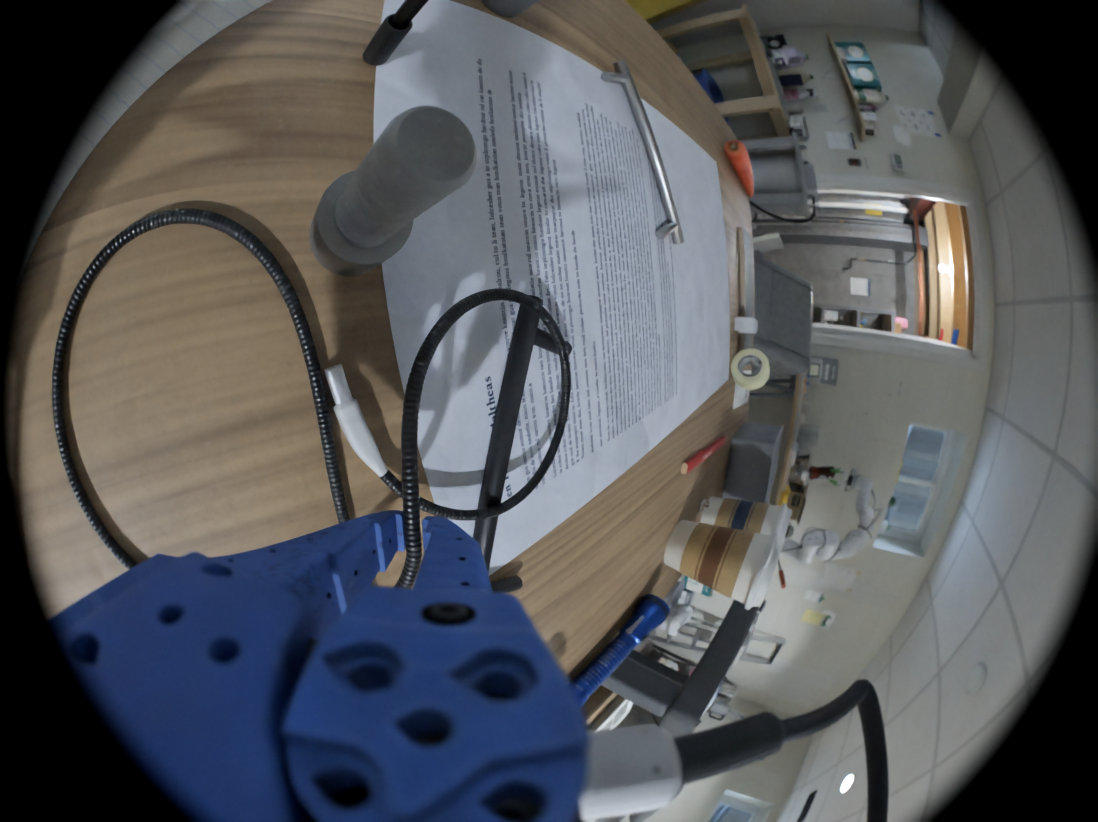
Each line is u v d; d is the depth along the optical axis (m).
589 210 0.175
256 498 0.079
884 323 2.794
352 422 0.096
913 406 1.296
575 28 0.135
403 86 0.084
